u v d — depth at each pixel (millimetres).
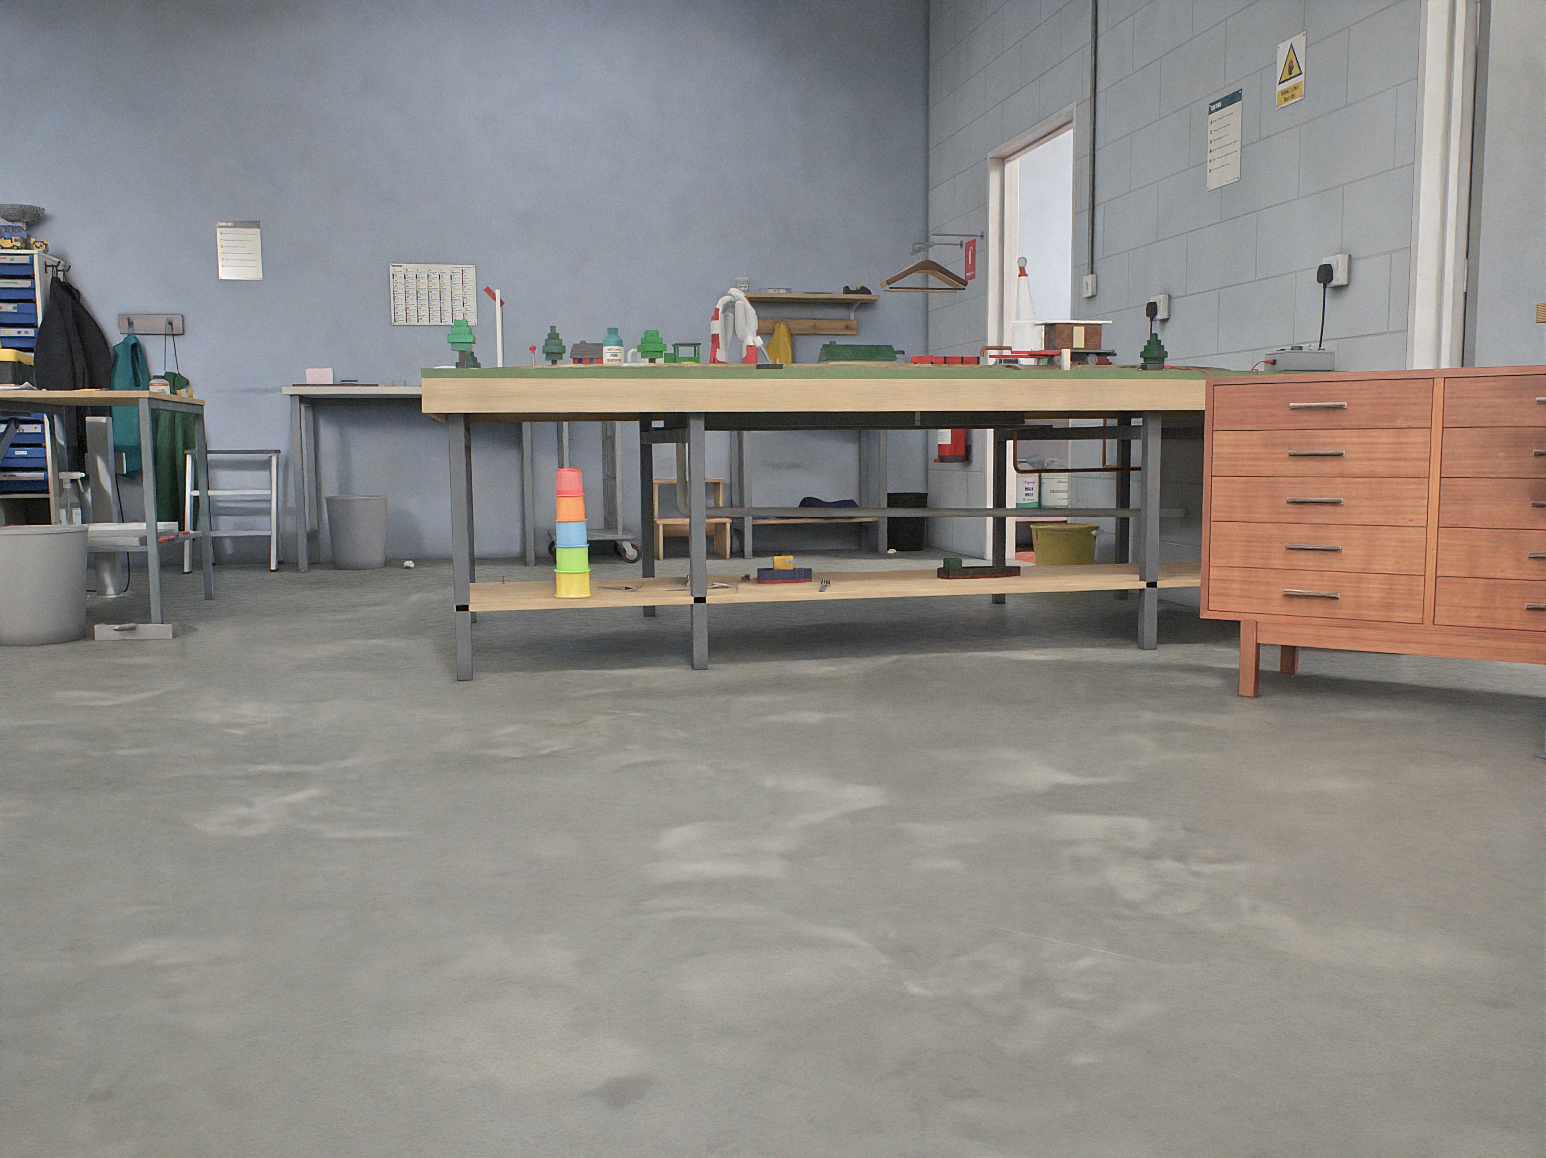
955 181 7116
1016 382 3635
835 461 7602
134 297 6741
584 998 1460
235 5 6702
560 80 7071
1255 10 4333
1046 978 1503
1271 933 1634
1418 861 1907
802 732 2797
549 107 7073
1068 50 5709
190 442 6850
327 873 1897
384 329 7011
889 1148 1144
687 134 7240
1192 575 3999
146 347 6777
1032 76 6087
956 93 7059
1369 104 3794
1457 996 1445
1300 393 3018
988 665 3615
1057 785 2347
